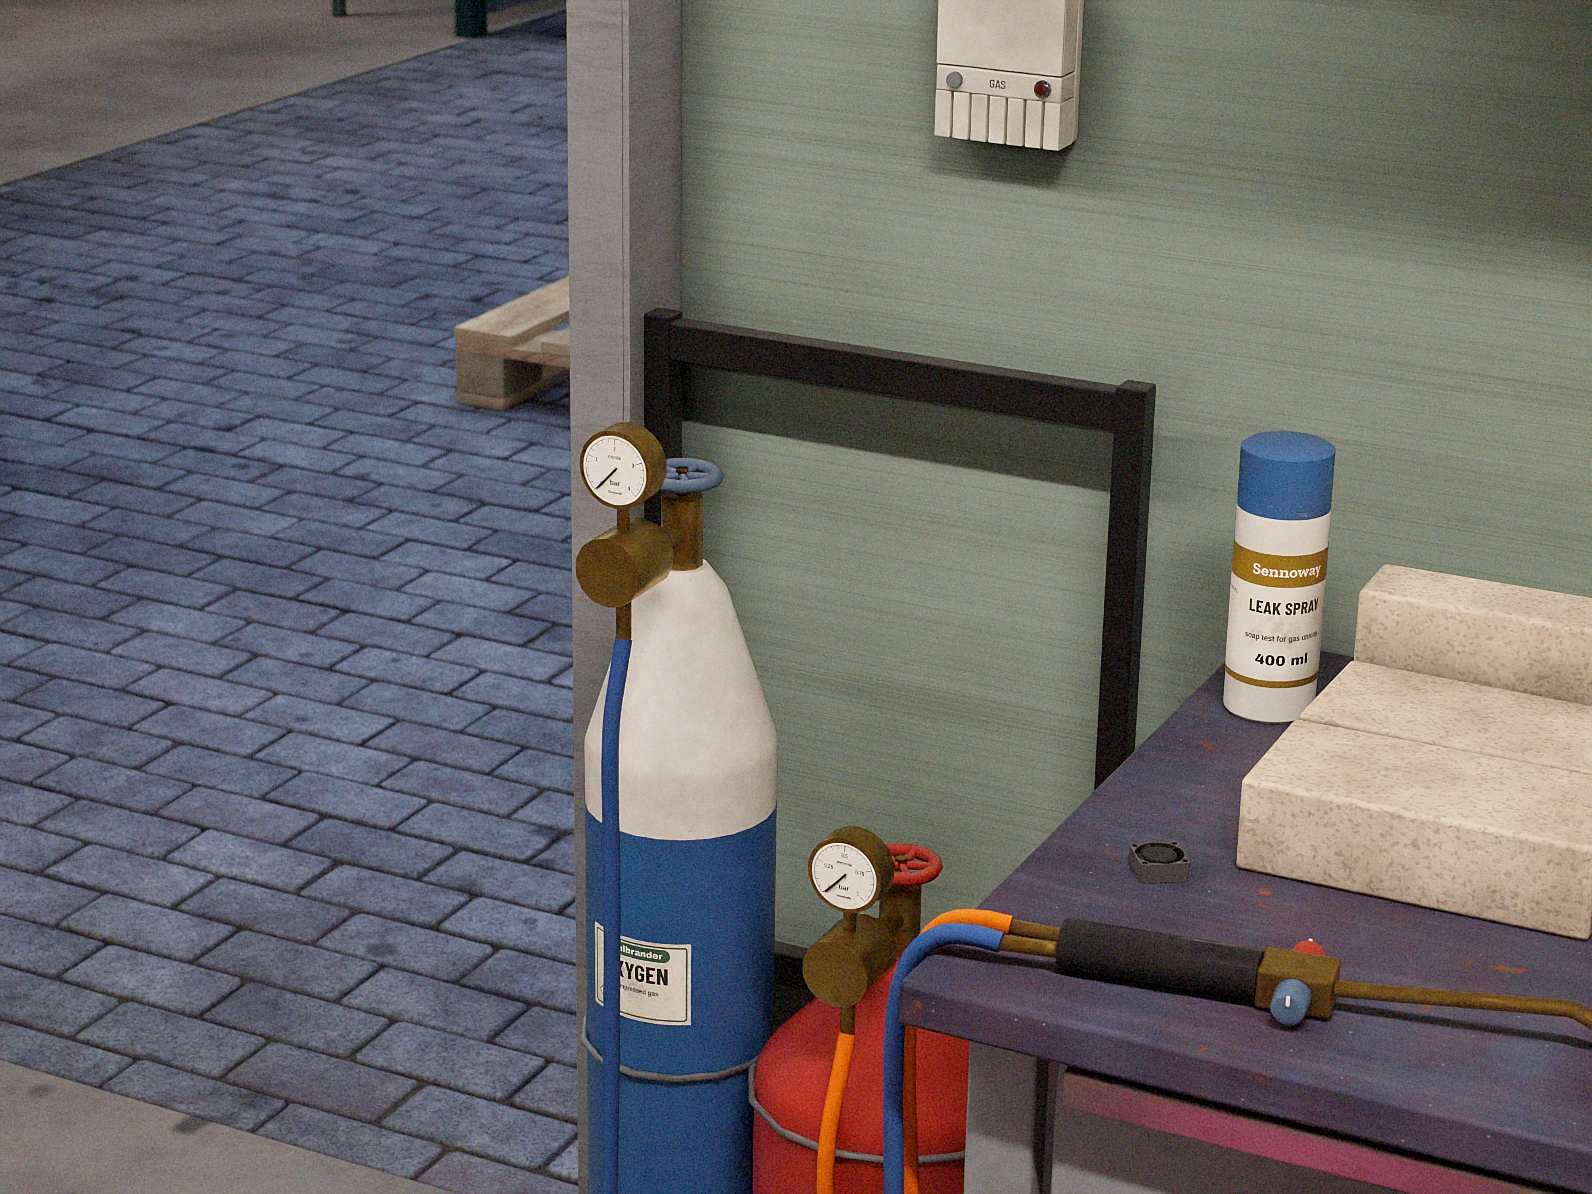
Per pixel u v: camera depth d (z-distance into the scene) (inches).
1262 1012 73.45
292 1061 138.33
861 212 97.26
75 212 278.02
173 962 146.82
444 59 343.30
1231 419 93.95
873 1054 94.37
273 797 163.95
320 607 189.65
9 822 161.06
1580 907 76.76
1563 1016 71.53
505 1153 131.51
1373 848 78.66
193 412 224.68
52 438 219.06
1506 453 90.49
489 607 190.08
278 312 249.33
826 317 98.96
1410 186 89.28
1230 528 95.08
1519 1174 68.91
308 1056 138.77
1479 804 78.43
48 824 160.51
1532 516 90.74
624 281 97.80
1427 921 77.98
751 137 98.14
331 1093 135.82
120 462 214.06
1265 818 79.69
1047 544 98.02
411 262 264.19
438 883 155.13
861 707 102.94
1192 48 90.86
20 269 259.92
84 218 276.06
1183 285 93.29
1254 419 93.62
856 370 96.28
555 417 225.09
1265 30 89.72
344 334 243.74
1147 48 91.46
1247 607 88.43
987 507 98.54
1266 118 90.53
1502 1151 68.91
